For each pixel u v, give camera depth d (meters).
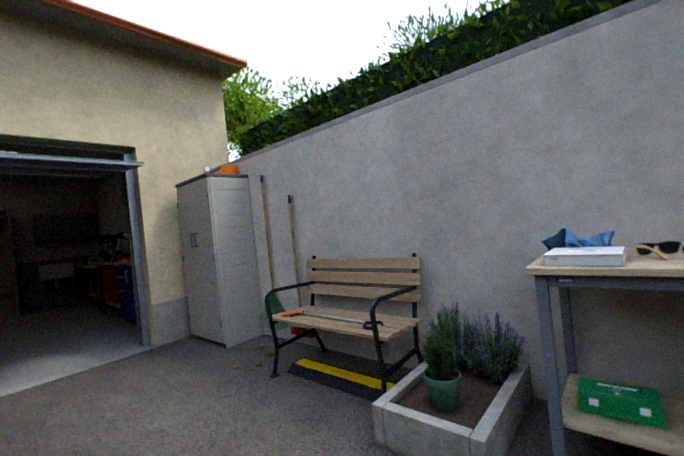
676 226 1.416
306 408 1.966
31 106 2.878
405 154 2.262
